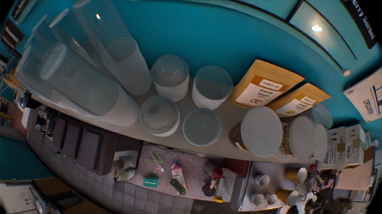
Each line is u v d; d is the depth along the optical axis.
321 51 0.125
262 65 0.210
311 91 0.215
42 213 0.505
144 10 0.188
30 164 1.044
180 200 1.585
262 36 0.192
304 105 0.264
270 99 0.303
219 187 0.768
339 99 0.223
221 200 0.749
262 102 0.322
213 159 0.883
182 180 0.790
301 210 0.800
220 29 0.211
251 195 0.452
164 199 1.582
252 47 0.230
